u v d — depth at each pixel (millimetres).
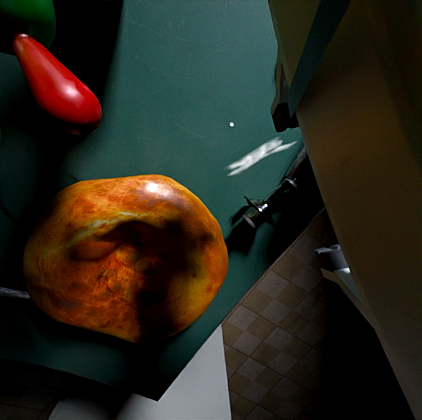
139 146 234
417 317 56
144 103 220
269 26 207
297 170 245
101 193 205
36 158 234
